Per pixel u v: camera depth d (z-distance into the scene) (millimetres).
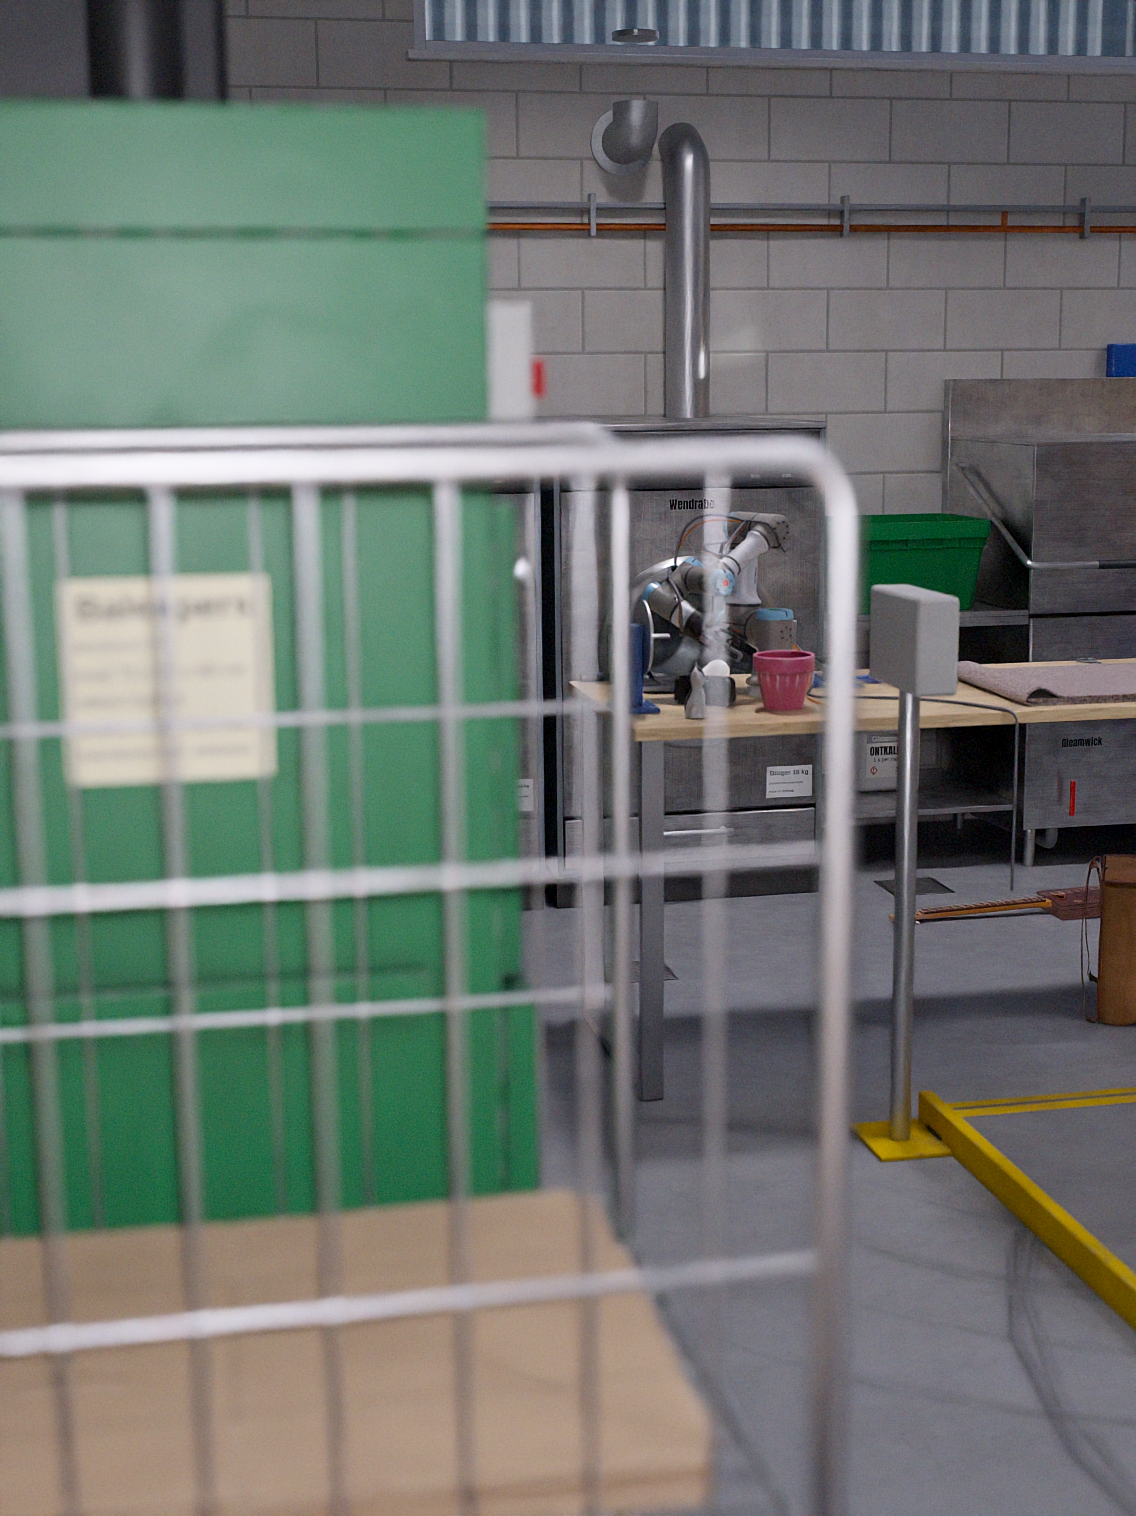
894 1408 3223
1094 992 5372
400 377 1971
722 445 1304
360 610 2004
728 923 6085
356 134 1922
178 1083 2052
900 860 4208
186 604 1968
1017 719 4540
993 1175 4046
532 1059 2147
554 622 6096
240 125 1899
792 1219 3948
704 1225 3925
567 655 6110
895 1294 3622
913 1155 4240
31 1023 1985
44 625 1944
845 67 6832
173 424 1935
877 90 6917
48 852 1984
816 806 6367
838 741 1355
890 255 7030
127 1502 1453
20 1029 1984
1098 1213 3853
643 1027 4559
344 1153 2102
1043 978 5501
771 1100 4597
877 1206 4006
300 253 1931
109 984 2020
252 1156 2082
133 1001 2002
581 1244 1877
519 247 6764
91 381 1913
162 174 1893
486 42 6706
